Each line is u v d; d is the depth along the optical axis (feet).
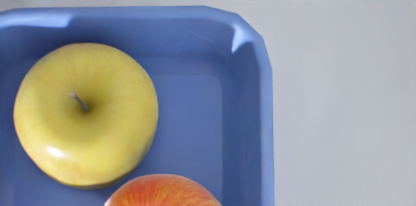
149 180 1.740
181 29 1.851
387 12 1.970
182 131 1.934
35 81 1.739
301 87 1.949
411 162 1.917
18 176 1.928
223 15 1.809
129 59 1.786
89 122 1.739
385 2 1.973
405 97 1.939
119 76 1.738
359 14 1.971
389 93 1.941
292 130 1.934
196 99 1.944
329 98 1.943
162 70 1.953
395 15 1.968
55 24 1.838
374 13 1.970
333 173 1.917
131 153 1.756
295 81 1.951
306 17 1.973
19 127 1.756
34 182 1.925
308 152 1.926
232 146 1.918
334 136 1.930
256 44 1.798
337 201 1.908
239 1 1.983
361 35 1.963
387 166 1.917
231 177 1.909
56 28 1.850
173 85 1.950
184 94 1.946
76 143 1.711
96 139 1.713
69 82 1.743
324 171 1.918
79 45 1.776
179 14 1.813
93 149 1.713
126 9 1.816
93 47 1.771
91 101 1.766
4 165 1.926
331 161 1.921
